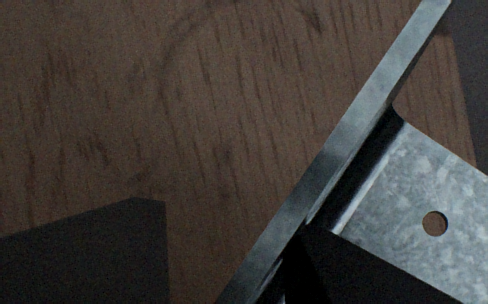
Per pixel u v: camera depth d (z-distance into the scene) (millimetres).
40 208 264
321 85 266
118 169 265
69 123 263
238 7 263
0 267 85
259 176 267
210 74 264
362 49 266
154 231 105
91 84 262
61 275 87
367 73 266
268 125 266
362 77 266
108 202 265
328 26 265
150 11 262
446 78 268
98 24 261
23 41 260
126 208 112
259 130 266
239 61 264
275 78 265
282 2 264
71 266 89
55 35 261
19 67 261
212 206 267
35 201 264
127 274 90
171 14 262
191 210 266
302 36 265
